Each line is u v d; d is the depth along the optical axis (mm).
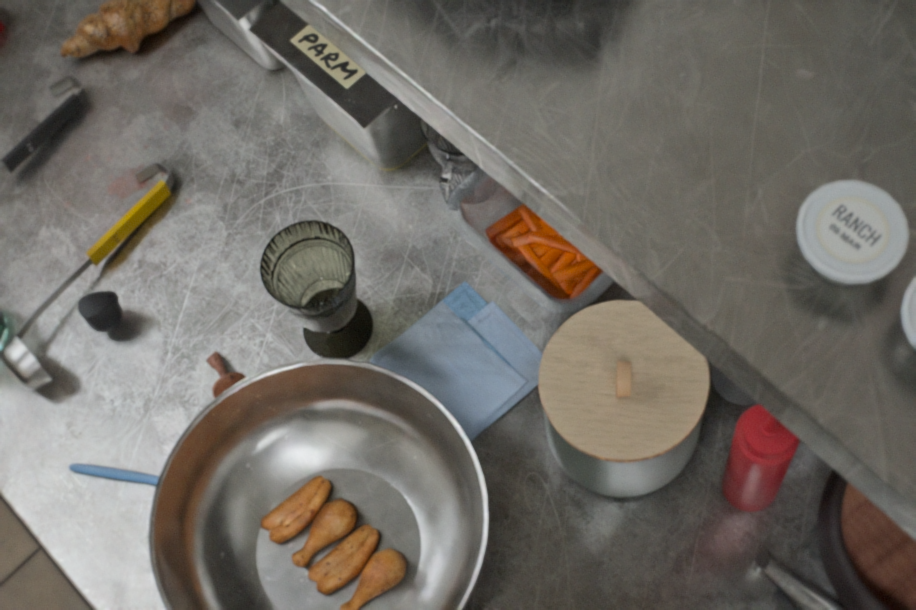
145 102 1447
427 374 1267
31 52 1497
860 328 719
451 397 1254
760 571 1150
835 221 712
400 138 1320
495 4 835
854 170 758
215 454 1208
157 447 1278
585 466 1131
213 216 1376
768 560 1143
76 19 1508
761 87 788
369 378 1185
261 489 1234
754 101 785
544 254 1279
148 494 1259
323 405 1229
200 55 1464
